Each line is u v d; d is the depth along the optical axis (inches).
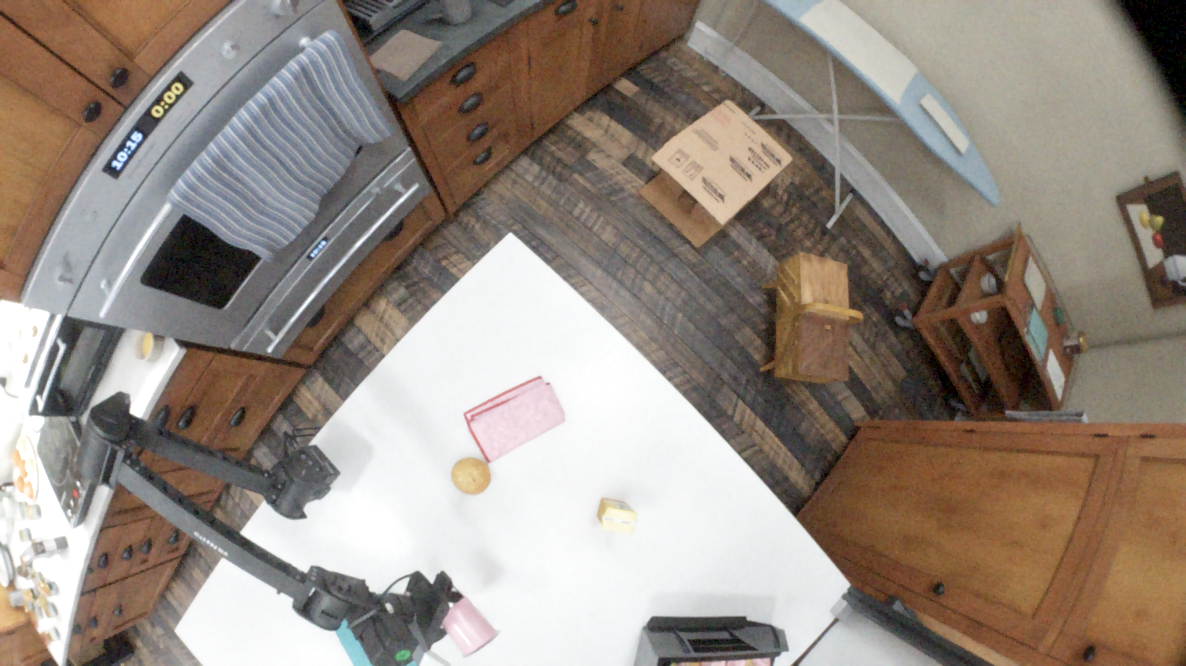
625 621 35.83
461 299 36.50
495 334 36.43
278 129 25.46
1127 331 26.82
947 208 55.95
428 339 36.42
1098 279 30.00
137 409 35.38
